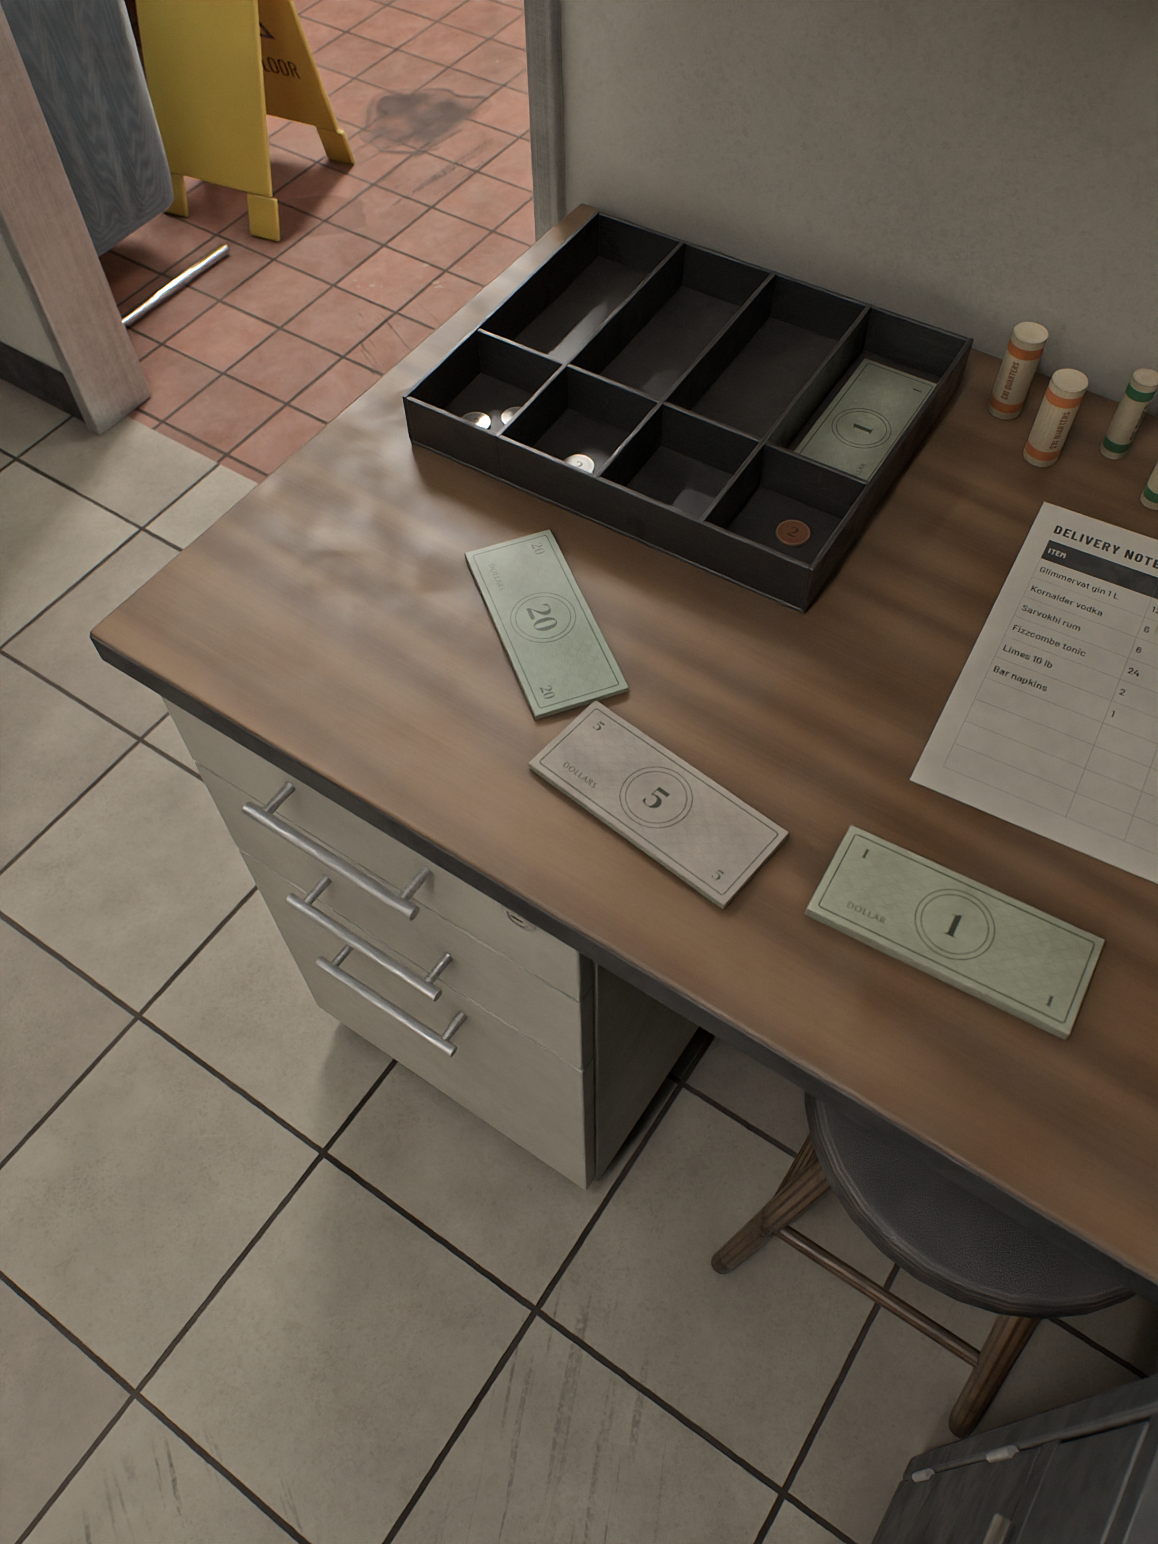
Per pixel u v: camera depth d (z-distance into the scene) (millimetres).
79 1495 1202
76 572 1888
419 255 2327
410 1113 1407
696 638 823
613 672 802
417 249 2337
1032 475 903
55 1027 1474
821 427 925
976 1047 660
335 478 916
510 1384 1249
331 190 2454
